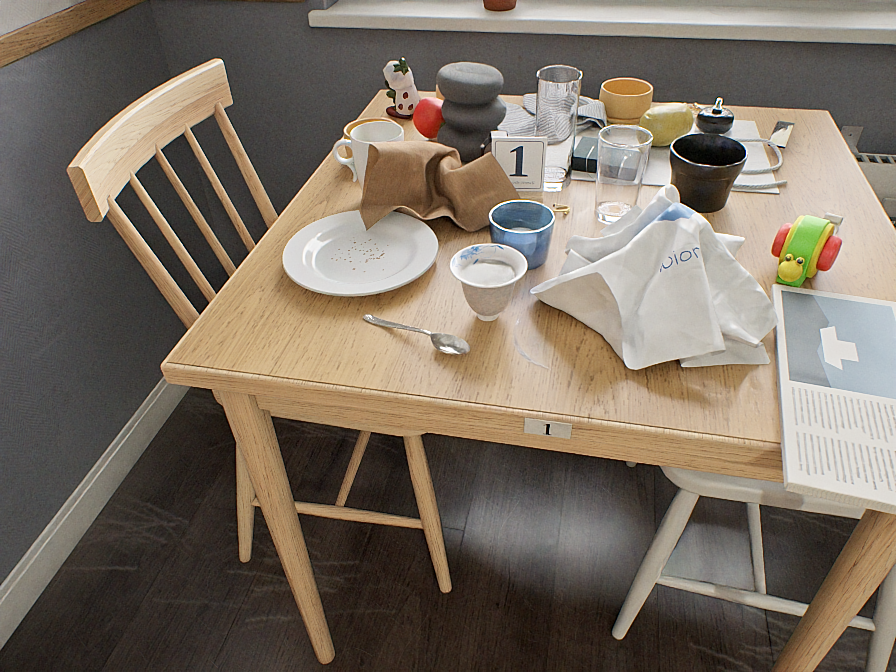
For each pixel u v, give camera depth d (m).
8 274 1.149
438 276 0.789
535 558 1.320
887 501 0.517
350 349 0.692
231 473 1.507
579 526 1.373
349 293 0.737
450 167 0.895
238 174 1.656
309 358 0.683
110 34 1.323
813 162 0.986
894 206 1.264
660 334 0.642
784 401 0.602
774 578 1.272
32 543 1.272
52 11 1.178
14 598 1.228
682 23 1.210
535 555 1.325
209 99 1.094
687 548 1.326
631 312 0.691
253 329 0.723
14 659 1.197
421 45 1.361
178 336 1.669
